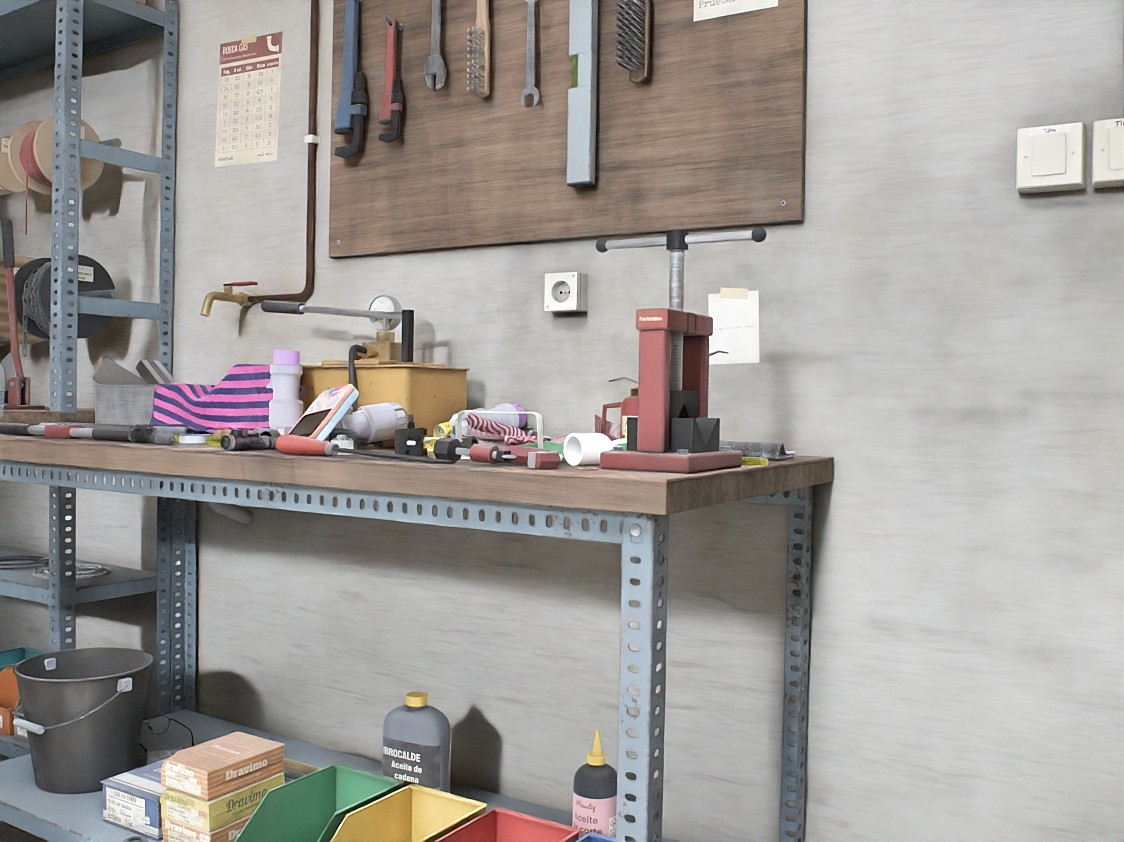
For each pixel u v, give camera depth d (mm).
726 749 1741
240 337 2360
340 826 1537
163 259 2450
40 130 2370
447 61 2018
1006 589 1506
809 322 1659
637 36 1735
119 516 2604
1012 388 1500
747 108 1693
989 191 1513
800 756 1632
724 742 1743
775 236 1688
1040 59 1475
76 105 2242
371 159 2124
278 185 2293
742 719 1725
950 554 1548
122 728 1947
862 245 1613
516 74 1933
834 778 1643
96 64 2645
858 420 1620
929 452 1563
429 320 2068
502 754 1984
